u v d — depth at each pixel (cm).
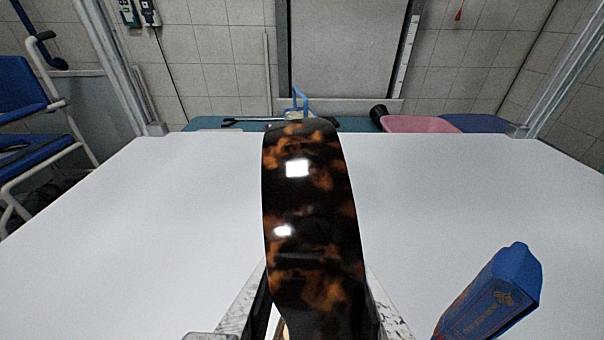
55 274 23.4
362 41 119.1
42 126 140.8
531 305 12.4
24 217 94.4
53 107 102.6
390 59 124.6
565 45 116.5
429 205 32.9
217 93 144.6
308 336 7.3
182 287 22.6
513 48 133.3
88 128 146.0
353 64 125.6
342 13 111.7
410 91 146.7
